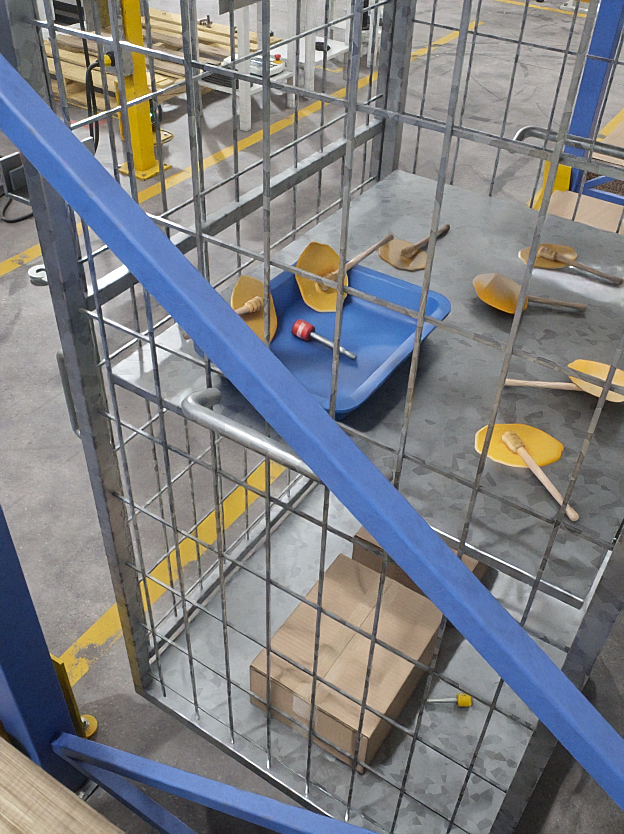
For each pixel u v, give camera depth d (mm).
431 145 3775
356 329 1036
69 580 1787
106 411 1068
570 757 1519
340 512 1732
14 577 1048
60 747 1260
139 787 1445
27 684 1168
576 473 624
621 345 543
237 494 2007
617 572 644
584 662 725
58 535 1885
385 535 512
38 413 2213
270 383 499
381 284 1056
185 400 763
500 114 4123
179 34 4926
